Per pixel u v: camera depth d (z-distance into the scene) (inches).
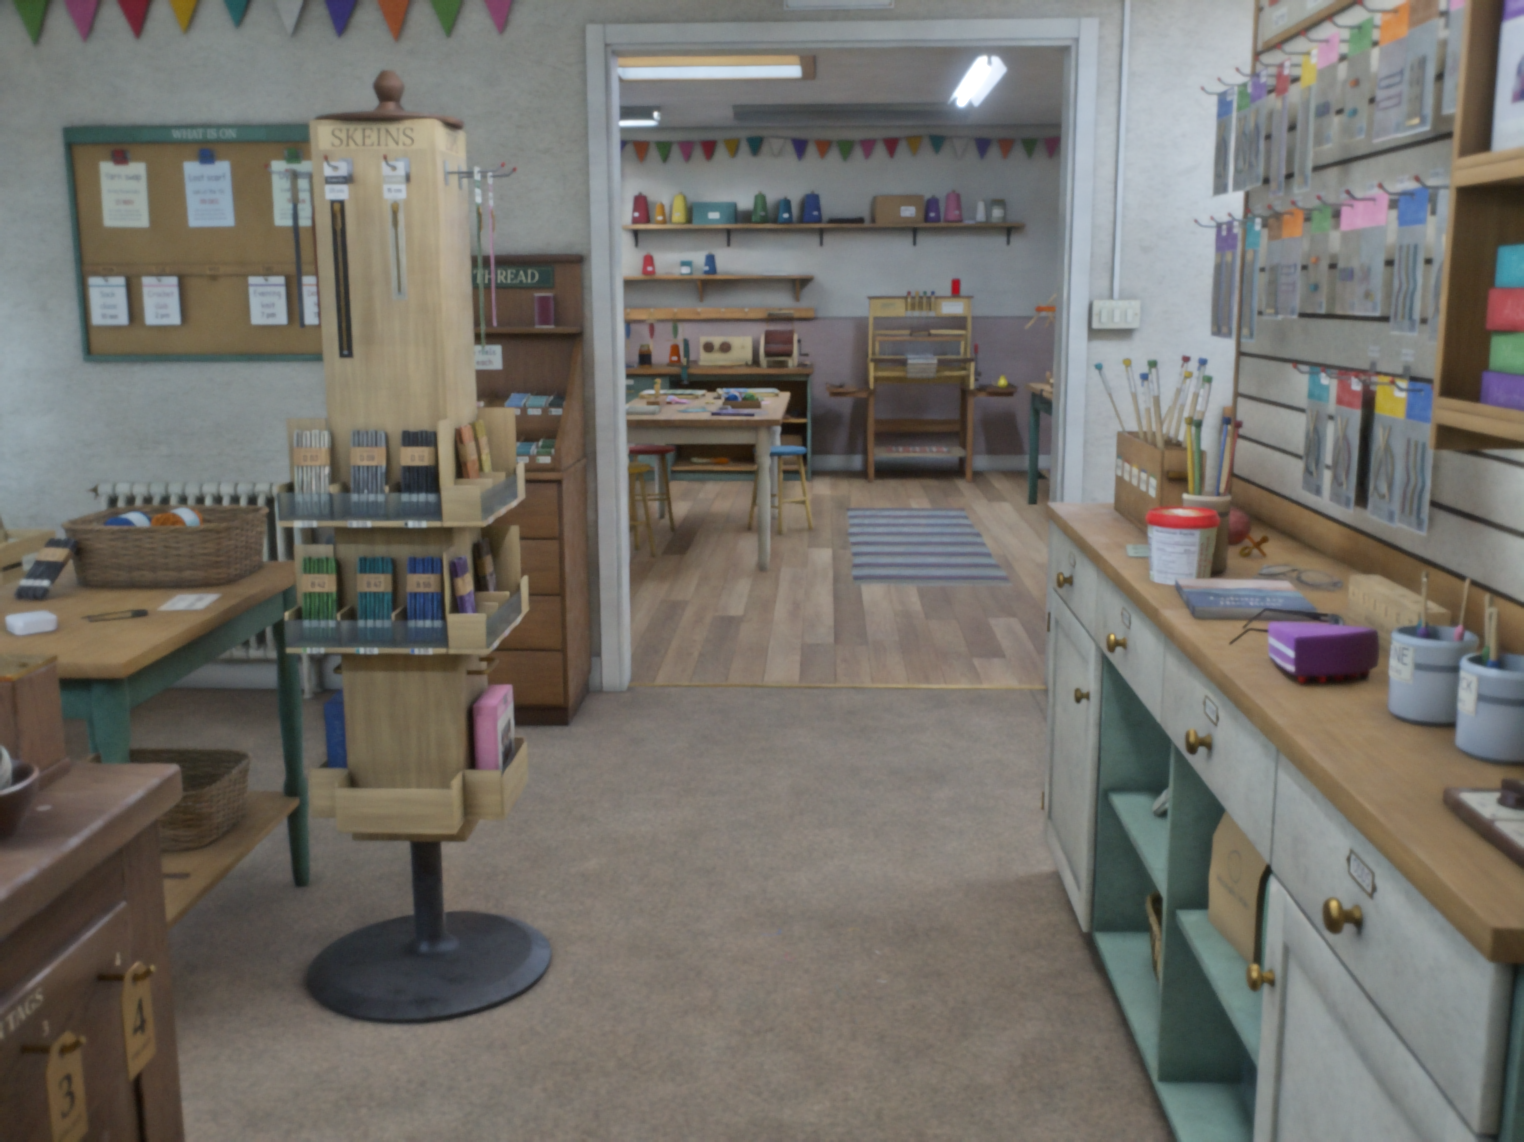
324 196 100.13
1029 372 424.76
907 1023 105.64
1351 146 97.87
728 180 418.47
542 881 131.41
